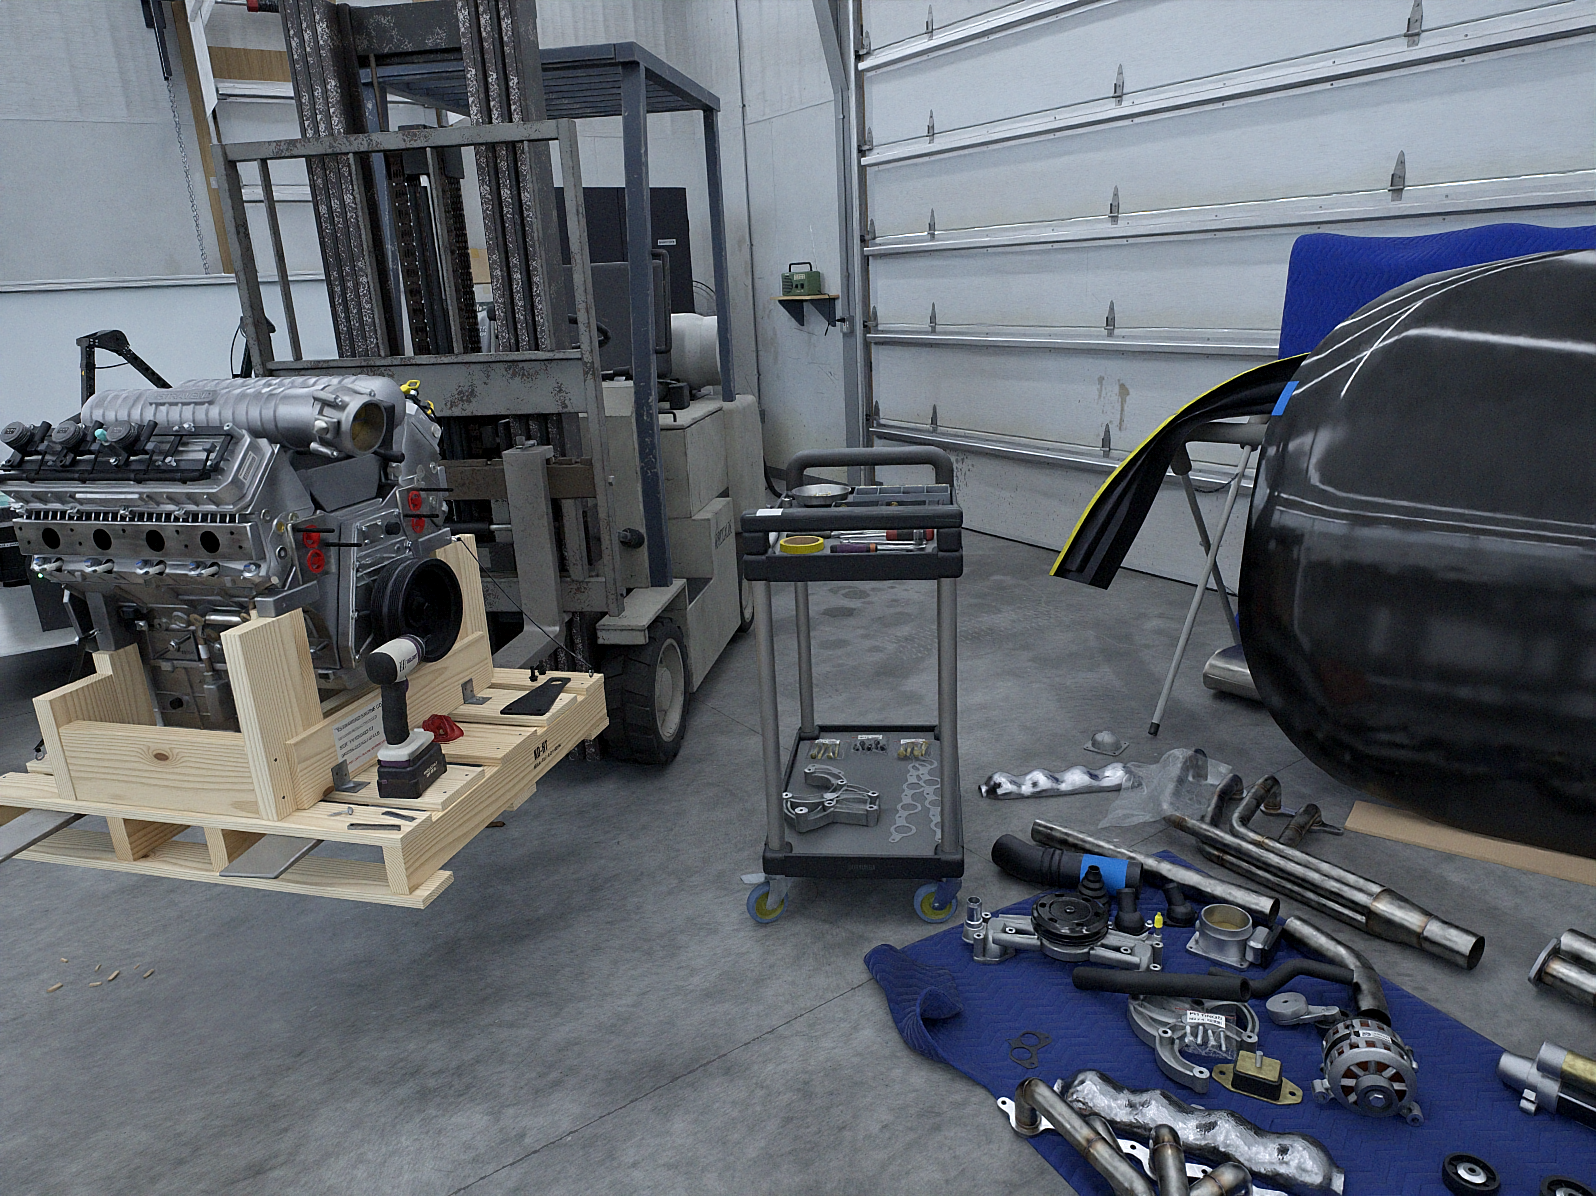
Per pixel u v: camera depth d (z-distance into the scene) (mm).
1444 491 2617
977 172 5477
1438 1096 1860
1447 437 2626
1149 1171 1721
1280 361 3053
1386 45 3709
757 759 3306
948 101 5552
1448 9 3527
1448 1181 1670
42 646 3968
